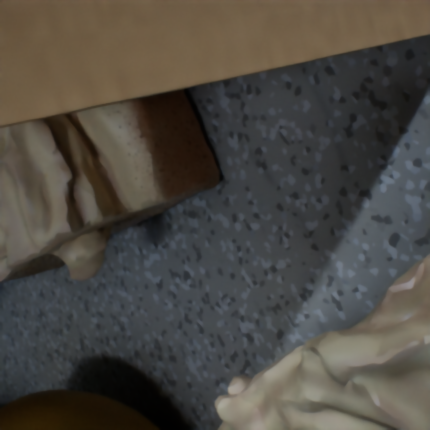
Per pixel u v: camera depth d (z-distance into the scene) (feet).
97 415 0.896
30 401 0.926
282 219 0.756
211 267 0.853
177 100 0.785
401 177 0.644
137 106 0.746
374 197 0.669
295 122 0.714
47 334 1.176
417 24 0.536
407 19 0.530
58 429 0.869
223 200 0.812
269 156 0.749
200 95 0.799
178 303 0.914
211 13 0.415
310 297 0.754
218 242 0.834
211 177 0.785
